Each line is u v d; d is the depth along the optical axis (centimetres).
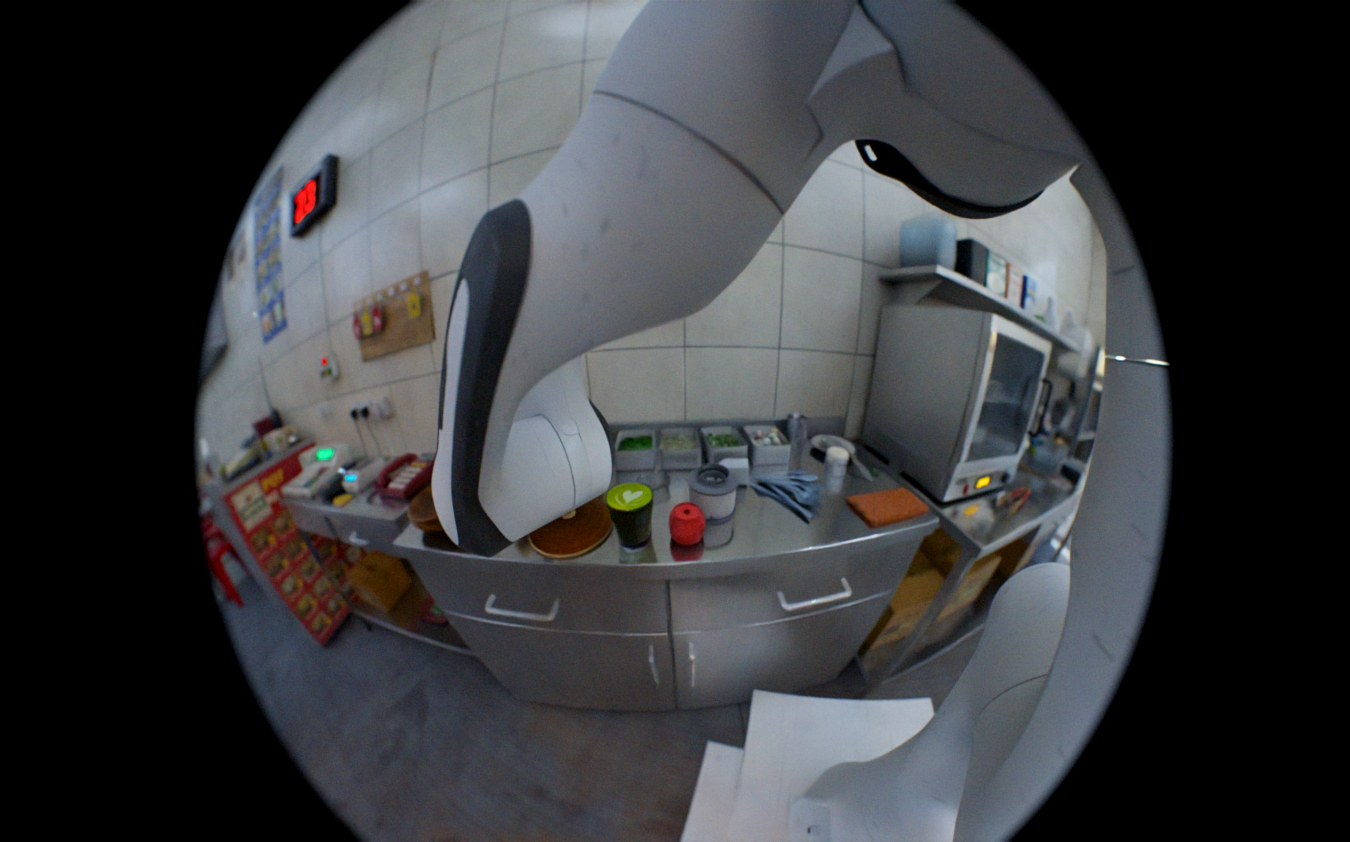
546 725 71.7
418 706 60.9
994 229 60.0
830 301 74.8
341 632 70.5
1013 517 44.0
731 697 72.7
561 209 7.4
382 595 78.7
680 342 77.8
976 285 48.5
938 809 6.3
